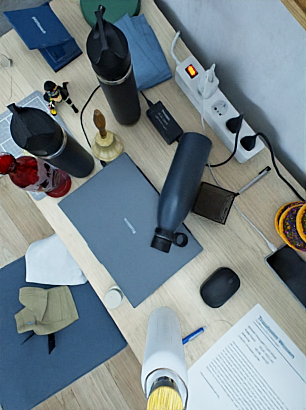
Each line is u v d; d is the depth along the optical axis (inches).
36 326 31.72
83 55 26.53
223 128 23.46
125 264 23.27
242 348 22.91
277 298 23.27
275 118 23.51
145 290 22.95
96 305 33.64
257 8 18.48
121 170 24.26
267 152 24.72
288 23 17.19
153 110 24.52
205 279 23.65
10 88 26.43
